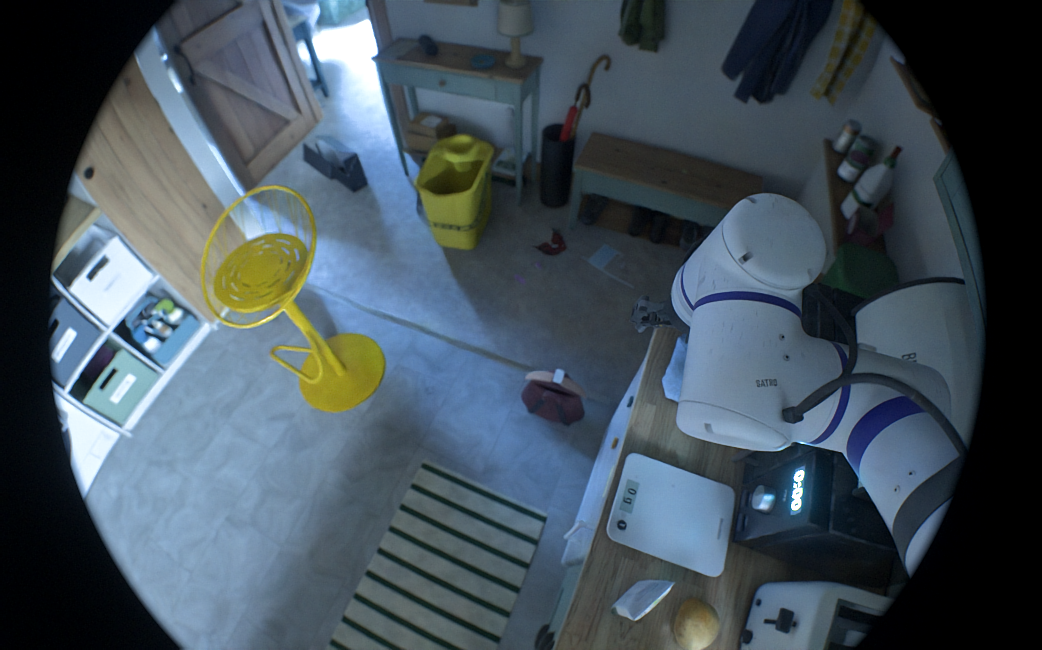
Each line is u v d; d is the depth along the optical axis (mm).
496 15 1936
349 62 3782
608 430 1541
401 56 2046
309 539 1513
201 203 1737
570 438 1735
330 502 1594
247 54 2321
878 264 924
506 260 2297
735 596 656
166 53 1791
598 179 2073
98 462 1602
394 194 2625
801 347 332
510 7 1686
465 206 2052
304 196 2640
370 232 2435
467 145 2196
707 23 1602
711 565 672
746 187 1941
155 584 1369
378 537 1524
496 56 2013
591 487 1373
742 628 626
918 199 975
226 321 1214
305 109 2932
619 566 693
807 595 516
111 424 1601
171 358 1865
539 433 1749
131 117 1296
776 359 326
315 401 1827
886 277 901
